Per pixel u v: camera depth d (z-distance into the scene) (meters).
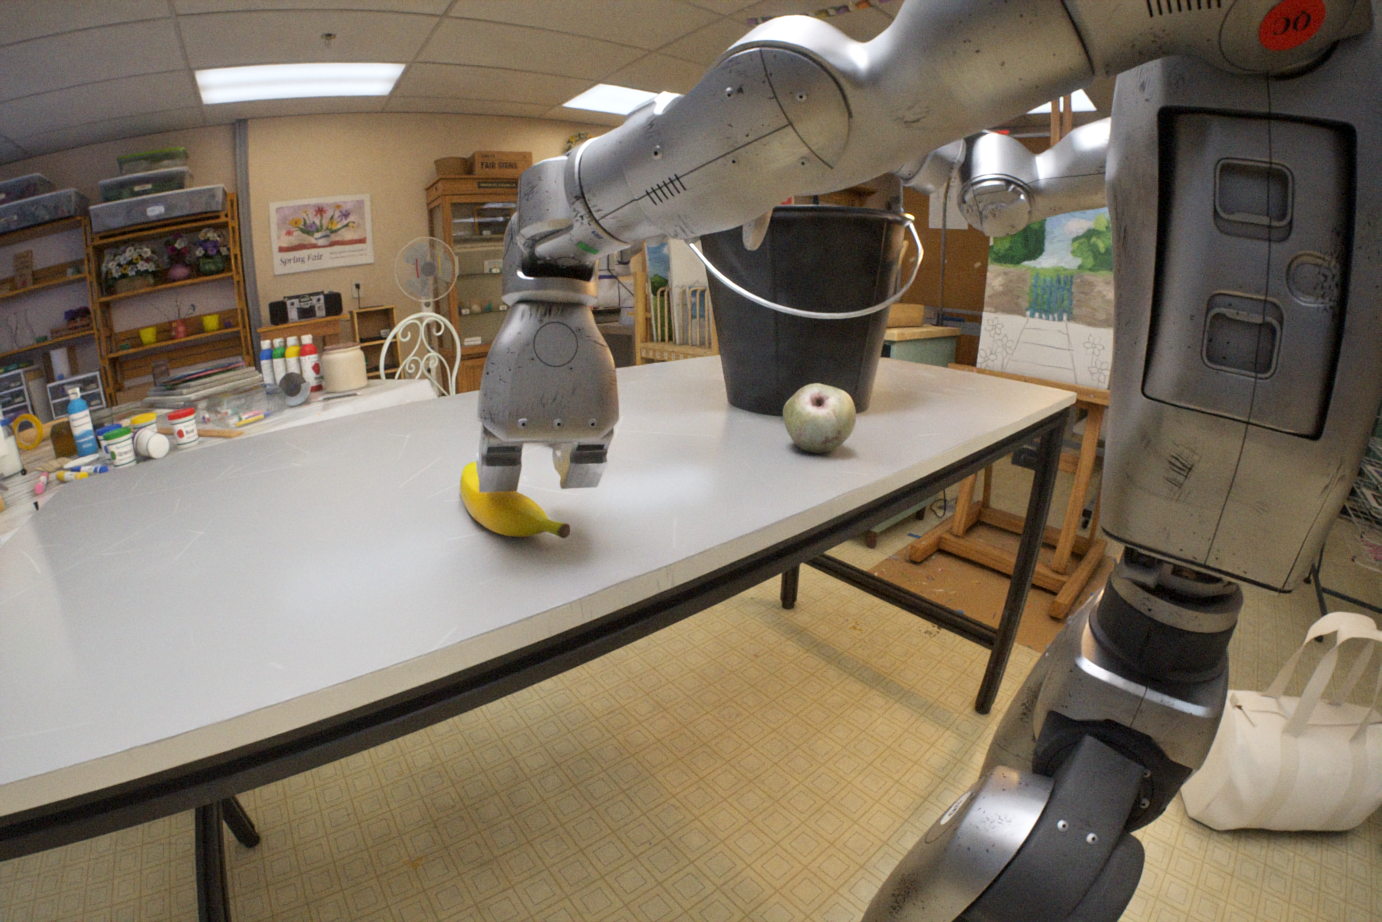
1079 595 1.619
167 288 2.564
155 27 1.301
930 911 0.248
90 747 0.174
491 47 2.425
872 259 0.633
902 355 1.759
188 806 0.211
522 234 0.276
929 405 0.793
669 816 0.995
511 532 0.392
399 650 0.276
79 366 2.422
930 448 0.591
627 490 0.491
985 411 0.761
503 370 0.314
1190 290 0.160
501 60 2.626
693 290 2.585
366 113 3.098
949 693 1.272
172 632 0.271
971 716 1.186
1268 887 0.560
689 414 0.749
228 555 0.373
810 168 0.197
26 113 1.370
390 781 1.042
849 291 0.643
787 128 0.183
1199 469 0.179
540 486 0.506
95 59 1.296
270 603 0.312
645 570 0.358
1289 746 0.637
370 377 3.537
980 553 1.824
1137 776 0.225
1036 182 0.354
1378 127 0.079
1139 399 0.194
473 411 0.811
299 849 0.841
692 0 2.059
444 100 3.155
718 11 2.172
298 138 2.881
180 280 2.585
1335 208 0.106
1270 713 0.713
